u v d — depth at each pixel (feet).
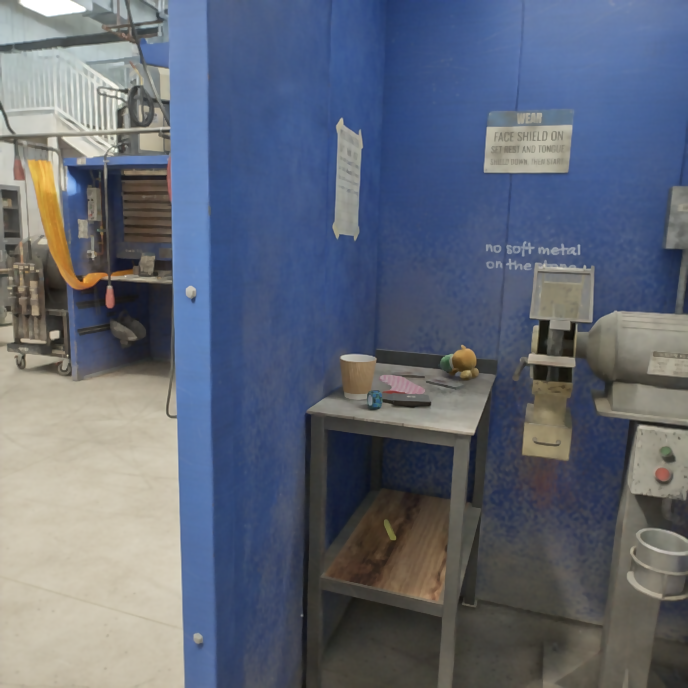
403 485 7.187
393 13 6.325
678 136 5.648
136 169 15.716
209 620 3.815
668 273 5.870
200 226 3.362
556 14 5.818
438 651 6.178
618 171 5.868
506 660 6.067
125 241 17.623
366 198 6.223
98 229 16.597
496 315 6.493
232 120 3.533
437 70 6.274
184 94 3.260
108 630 6.342
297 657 5.430
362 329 6.501
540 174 6.110
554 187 6.087
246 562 4.240
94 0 28.996
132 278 16.163
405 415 4.931
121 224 17.508
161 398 15.278
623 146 5.817
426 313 6.746
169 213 16.979
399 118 6.487
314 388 5.246
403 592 5.061
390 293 6.847
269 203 4.095
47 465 10.728
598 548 6.540
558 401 5.080
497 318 6.495
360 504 6.733
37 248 17.087
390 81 6.454
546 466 6.582
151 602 6.854
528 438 5.147
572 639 6.415
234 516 4.003
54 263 16.768
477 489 6.695
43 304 16.880
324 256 5.197
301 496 5.172
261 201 3.979
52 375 17.316
